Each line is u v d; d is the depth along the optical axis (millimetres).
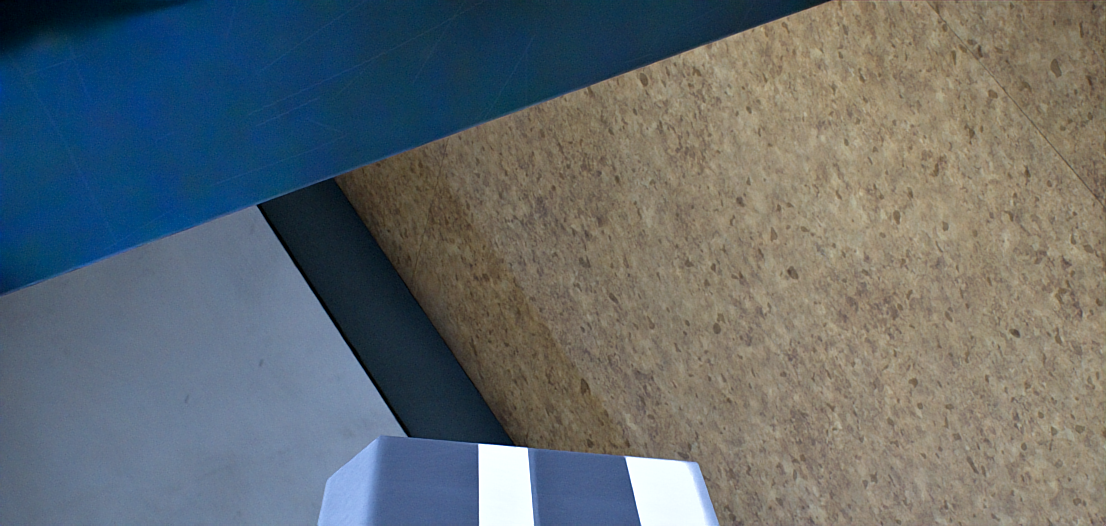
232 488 1942
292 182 405
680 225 1676
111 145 366
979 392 1437
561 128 1778
